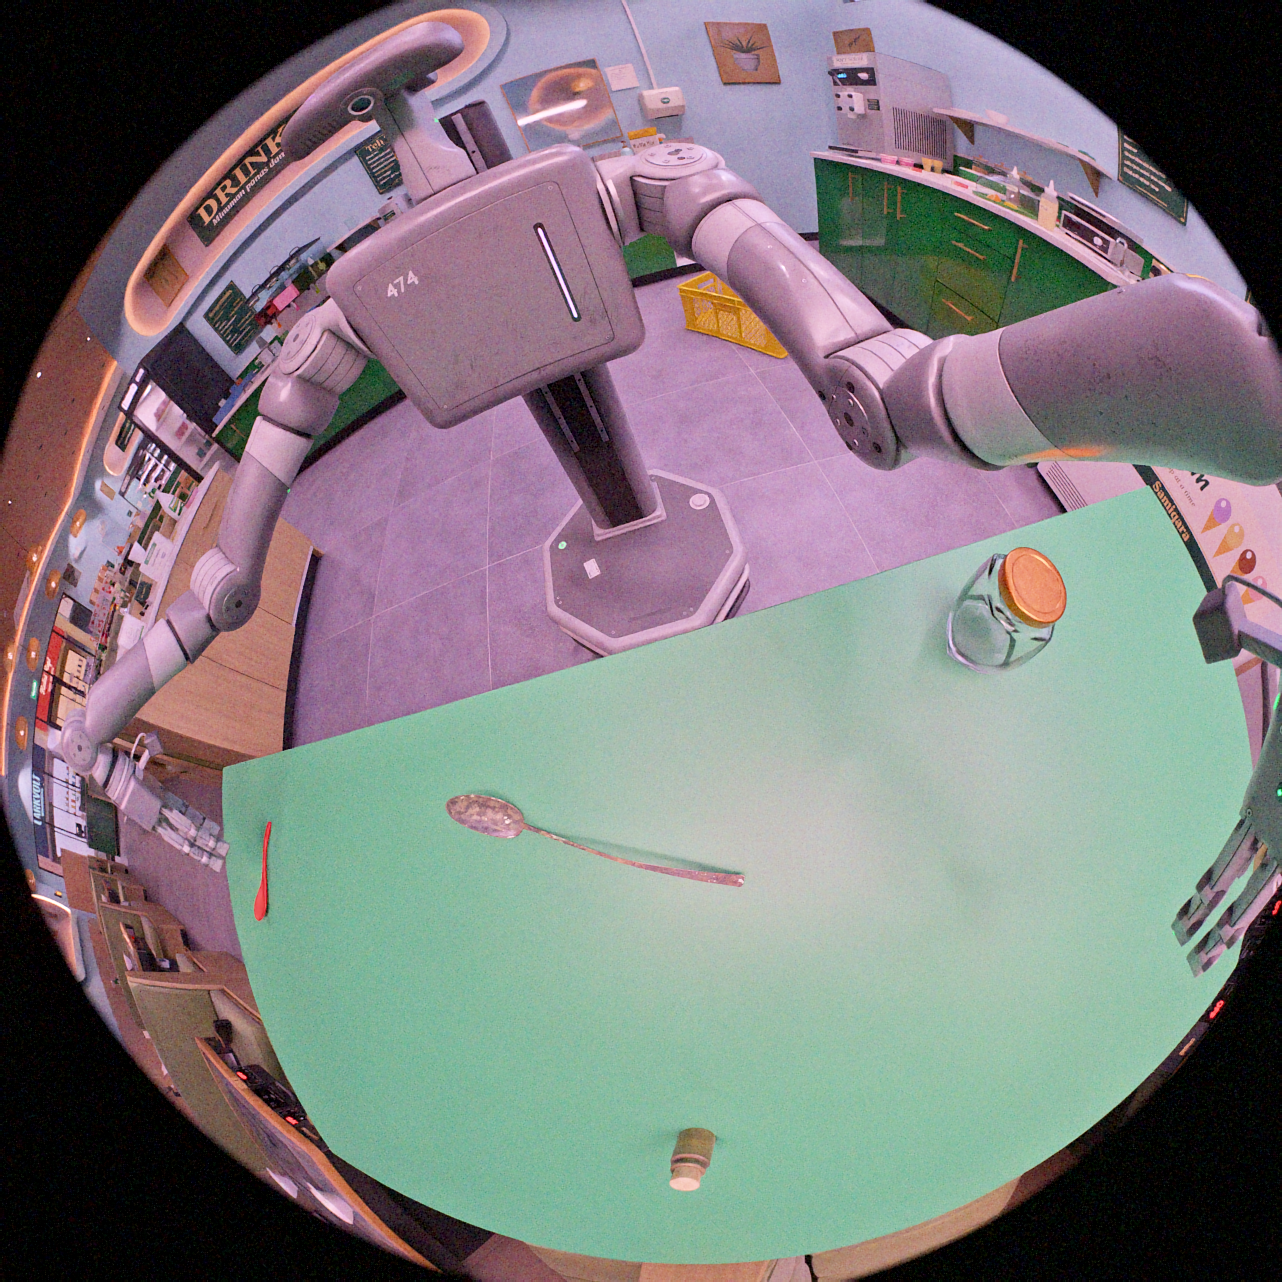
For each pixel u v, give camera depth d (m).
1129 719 0.222
